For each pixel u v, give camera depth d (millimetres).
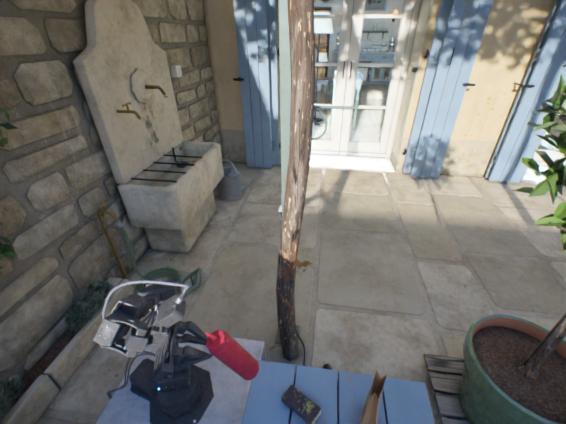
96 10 1438
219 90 3151
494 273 1953
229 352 632
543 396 939
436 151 3021
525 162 770
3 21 1100
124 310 607
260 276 1925
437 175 3157
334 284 1865
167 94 2118
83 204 1525
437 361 1351
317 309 1701
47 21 1272
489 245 2209
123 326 559
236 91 3132
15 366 1251
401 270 1975
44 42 1273
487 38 2584
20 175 1202
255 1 2547
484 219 2514
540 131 2783
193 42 2616
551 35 2388
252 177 3224
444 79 2663
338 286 1850
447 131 2900
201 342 651
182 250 2106
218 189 2781
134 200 1752
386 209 2651
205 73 2872
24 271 1260
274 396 818
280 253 1125
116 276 1811
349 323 1617
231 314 1667
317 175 3272
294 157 882
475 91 2817
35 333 1315
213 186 2299
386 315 1666
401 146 3203
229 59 2971
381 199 2809
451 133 2905
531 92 2622
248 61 2813
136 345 543
